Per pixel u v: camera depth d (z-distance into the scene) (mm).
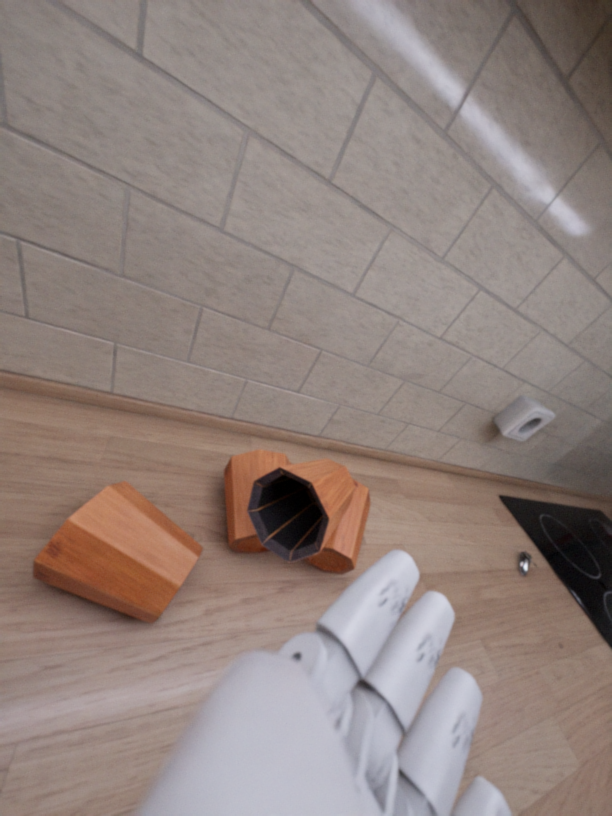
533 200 296
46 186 221
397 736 64
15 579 219
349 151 242
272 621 279
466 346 415
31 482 269
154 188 234
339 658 59
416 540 452
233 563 301
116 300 285
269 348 356
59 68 184
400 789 63
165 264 272
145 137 213
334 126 229
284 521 285
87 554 198
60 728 181
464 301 363
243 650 253
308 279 308
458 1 197
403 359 409
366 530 419
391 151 247
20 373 318
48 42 177
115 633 223
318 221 272
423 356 413
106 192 230
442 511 539
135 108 202
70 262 257
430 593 86
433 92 226
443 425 539
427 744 68
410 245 304
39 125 199
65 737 179
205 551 297
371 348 385
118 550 204
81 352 314
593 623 505
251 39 191
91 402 353
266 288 306
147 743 192
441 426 538
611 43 226
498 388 494
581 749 330
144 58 189
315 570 338
